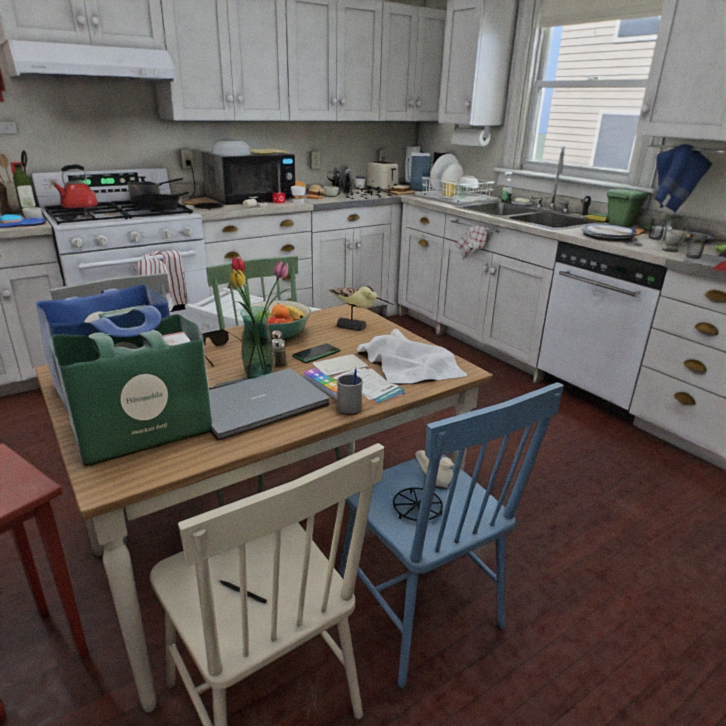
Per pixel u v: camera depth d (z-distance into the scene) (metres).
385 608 1.603
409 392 1.618
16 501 1.341
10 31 2.653
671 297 2.523
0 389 3.029
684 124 2.570
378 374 1.718
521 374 3.440
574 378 3.070
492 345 3.541
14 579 1.900
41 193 3.172
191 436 1.382
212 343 1.910
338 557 2.025
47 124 3.132
